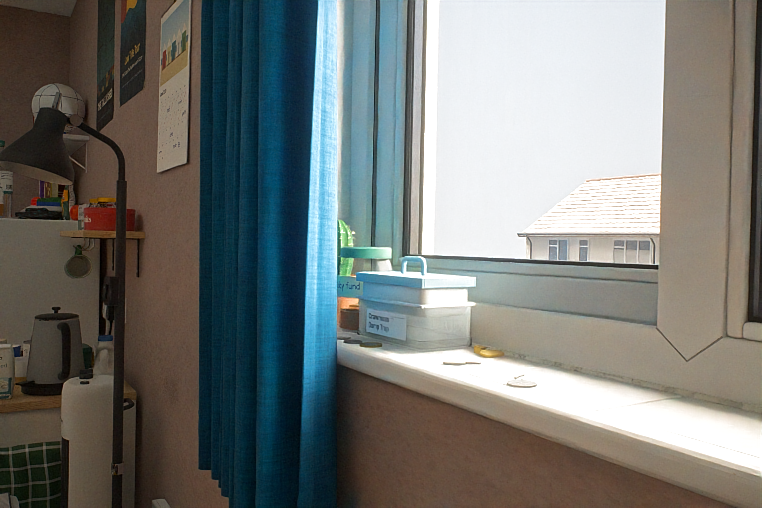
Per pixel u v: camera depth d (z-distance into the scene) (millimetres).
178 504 1640
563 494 571
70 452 1674
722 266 562
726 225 561
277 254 819
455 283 806
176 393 1667
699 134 581
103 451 1695
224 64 1064
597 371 669
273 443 812
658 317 614
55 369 1917
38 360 1915
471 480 676
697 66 583
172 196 1722
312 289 805
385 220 1067
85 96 3135
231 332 958
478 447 668
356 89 1109
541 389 600
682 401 565
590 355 682
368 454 853
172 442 1696
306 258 794
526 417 562
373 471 842
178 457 1645
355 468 882
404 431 783
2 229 2369
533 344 751
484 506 659
